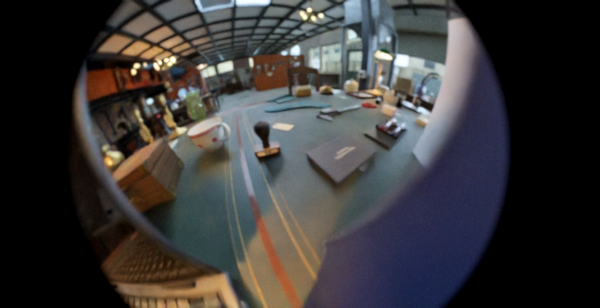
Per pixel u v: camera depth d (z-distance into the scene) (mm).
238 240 94
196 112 3070
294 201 131
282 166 181
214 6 1153
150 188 96
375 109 391
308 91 591
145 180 87
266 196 139
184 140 311
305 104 430
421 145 141
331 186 142
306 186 147
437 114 94
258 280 61
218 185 156
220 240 91
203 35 2377
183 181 162
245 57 8416
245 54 7361
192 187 152
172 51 2241
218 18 1754
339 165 150
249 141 252
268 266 73
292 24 3228
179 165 179
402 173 135
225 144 253
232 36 3292
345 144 187
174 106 2311
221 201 133
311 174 163
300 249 86
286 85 7043
